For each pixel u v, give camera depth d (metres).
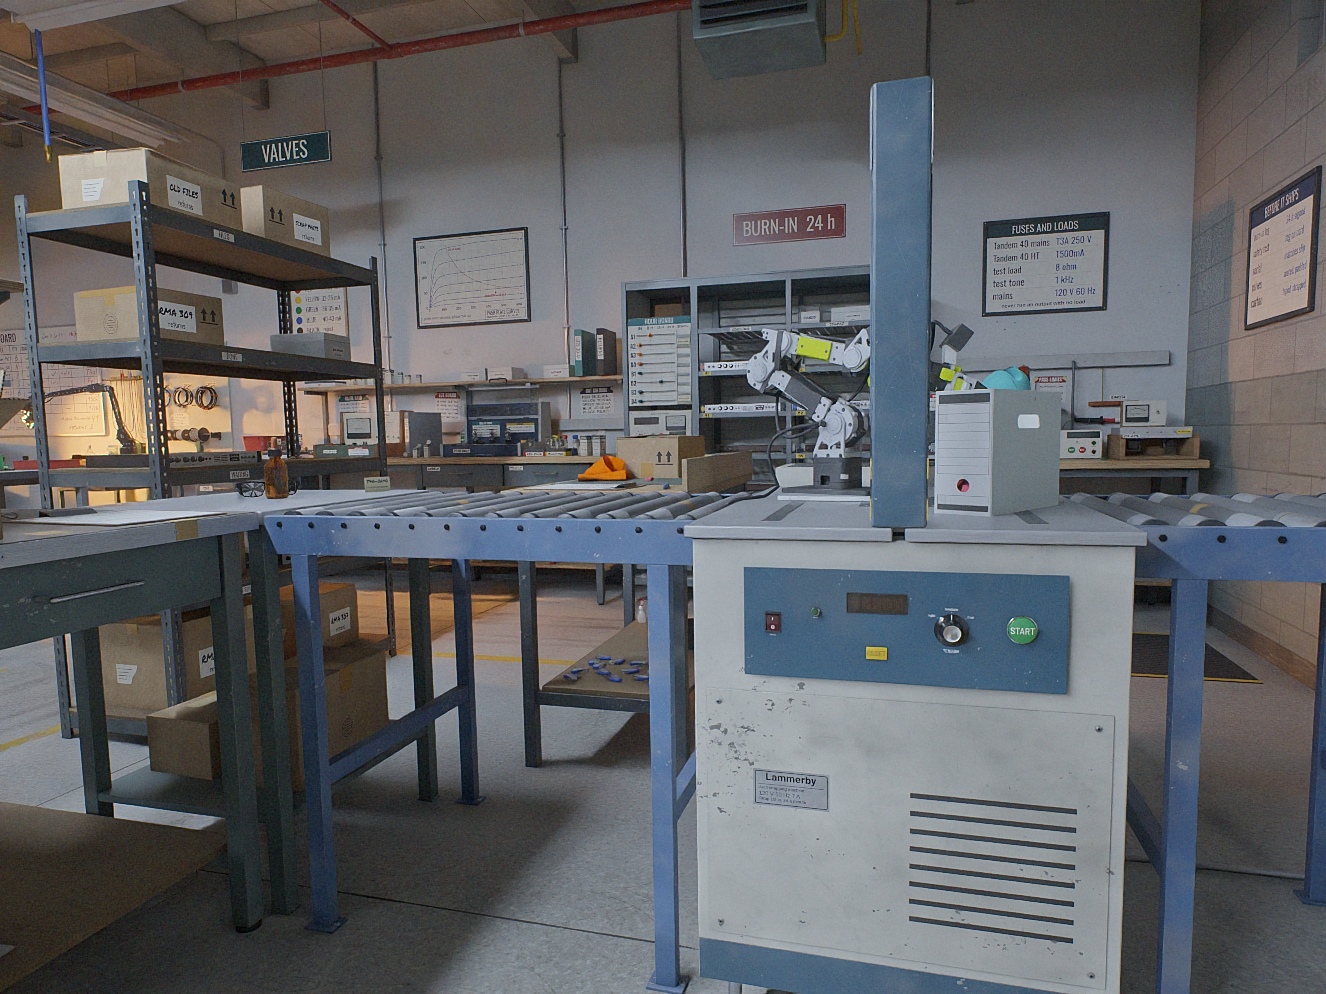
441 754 2.674
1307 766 2.459
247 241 3.006
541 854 2.023
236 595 1.677
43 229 2.697
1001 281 4.825
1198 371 4.430
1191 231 4.549
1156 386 4.667
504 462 5.003
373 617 4.749
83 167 2.731
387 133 5.836
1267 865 1.913
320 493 2.229
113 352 2.666
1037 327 4.806
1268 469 3.570
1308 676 3.195
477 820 2.209
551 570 5.803
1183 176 4.535
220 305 2.987
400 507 1.780
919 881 1.258
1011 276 4.808
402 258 5.897
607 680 2.577
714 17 3.504
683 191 5.299
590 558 1.484
